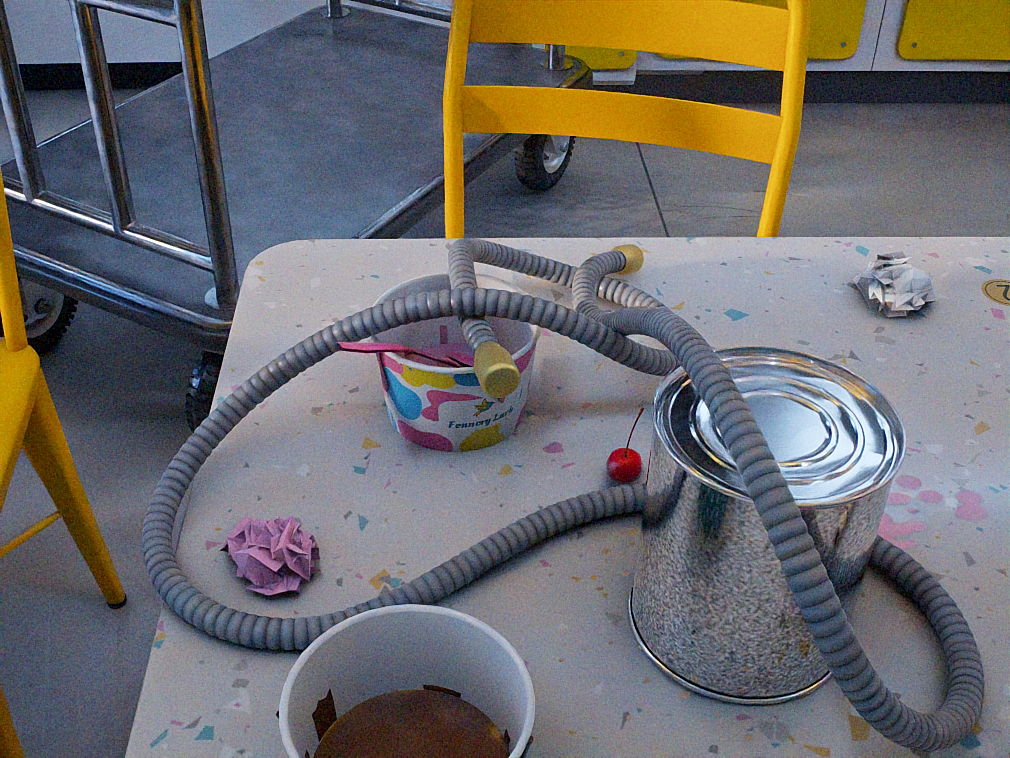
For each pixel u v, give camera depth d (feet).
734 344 2.373
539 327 2.052
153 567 1.797
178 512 5.457
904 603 1.821
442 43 7.634
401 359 1.971
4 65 5.065
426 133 6.548
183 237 5.592
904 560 1.825
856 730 1.630
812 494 1.459
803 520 1.379
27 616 4.932
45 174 6.086
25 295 6.090
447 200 4.343
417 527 1.938
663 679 1.697
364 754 1.529
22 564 5.171
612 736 1.617
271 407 2.183
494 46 7.608
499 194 7.986
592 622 1.781
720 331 2.409
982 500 2.013
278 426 2.139
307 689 1.481
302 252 2.628
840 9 8.673
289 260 2.599
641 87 9.150
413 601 1.754
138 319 5.198
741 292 2.529
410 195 5.965
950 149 8.695
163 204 5.847
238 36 8.825
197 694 1.659
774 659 1.606
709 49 4.029
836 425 1.569
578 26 4.081
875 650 1.745
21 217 5.722
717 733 1.623
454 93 4.152
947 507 1.998
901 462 1.491
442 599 1.813
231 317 5.058
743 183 8.184
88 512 4.552
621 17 4.039
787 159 4.039
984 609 1.813
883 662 1.727
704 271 2.594
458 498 1.995
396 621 1.540
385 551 1.893
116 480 5.624
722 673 1.636
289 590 1.804
